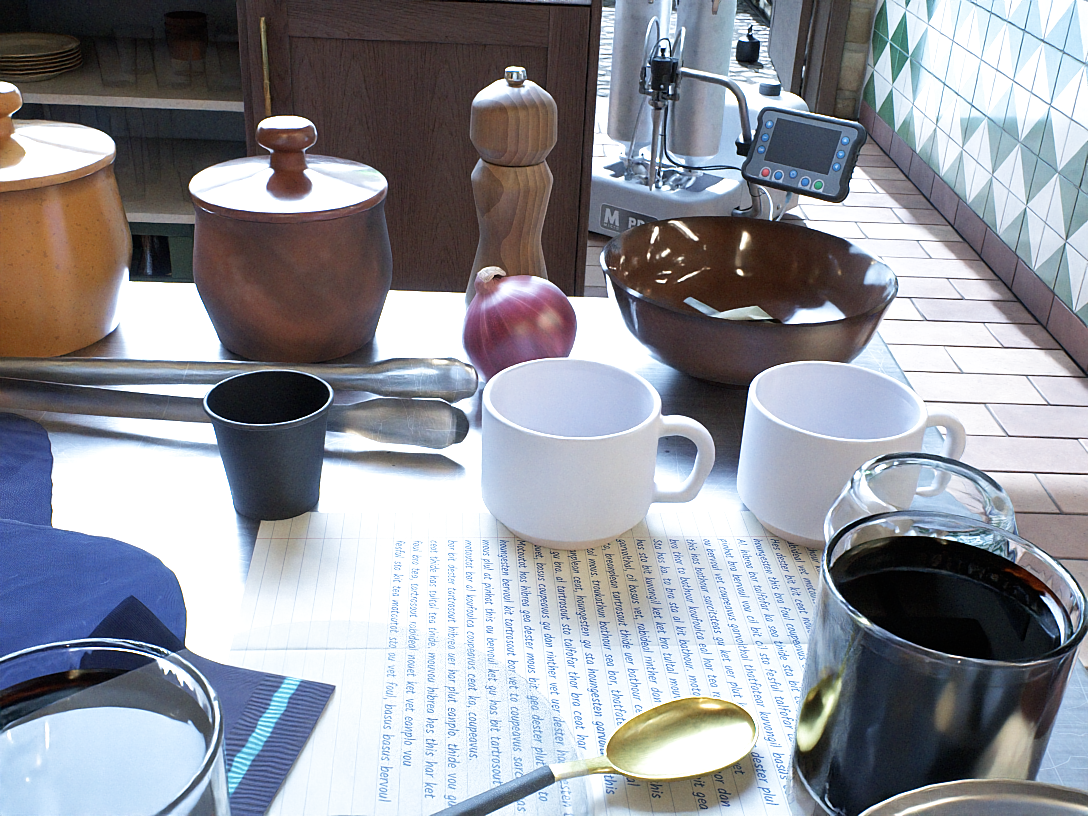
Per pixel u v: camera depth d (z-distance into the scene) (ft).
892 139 14.298
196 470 2.071
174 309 2.654
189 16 8.188
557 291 2.326
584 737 1.542
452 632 1.715
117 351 2.460
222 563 1.840
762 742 1.548
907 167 13.719
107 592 1.750
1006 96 11.019
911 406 1.954
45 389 2.195
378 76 7.122
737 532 1.971
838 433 2.091
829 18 15.135
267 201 2.282
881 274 2.459
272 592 1.778
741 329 2.181
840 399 2.062
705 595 1.818
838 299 2.579
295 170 2.373
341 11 6.921
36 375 2.263
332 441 2.178
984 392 8.976
